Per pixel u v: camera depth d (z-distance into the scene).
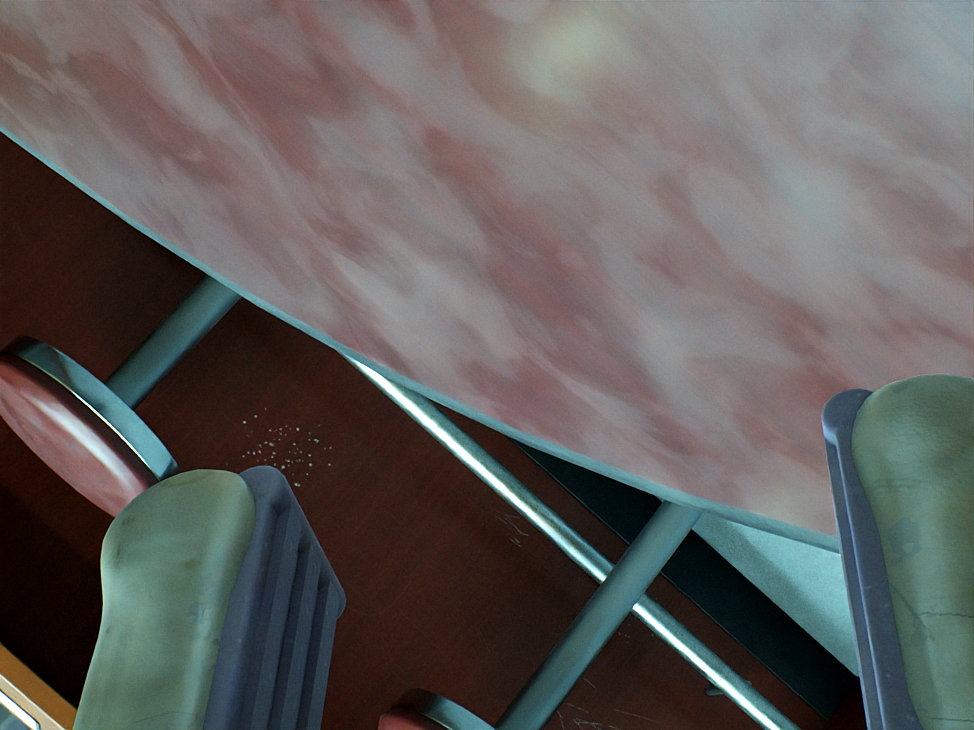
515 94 0.290
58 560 2.761
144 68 0.383
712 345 0.312
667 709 3.035
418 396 2.844
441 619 2.944
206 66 0.361
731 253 0.284
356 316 0.415
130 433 2.292
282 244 0.411
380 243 0.373
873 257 0.259
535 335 0.358
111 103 0.413
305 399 2.967
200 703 0.101
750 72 0.244
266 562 0.109
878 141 0.237
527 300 0.348
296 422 2.951
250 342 2.962
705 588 3.113
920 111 0.226
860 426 0.103
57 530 2.773
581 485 3.086
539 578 3.021
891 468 0.099
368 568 2.926
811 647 3.151
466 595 2.970
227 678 0.102
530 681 2.543
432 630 2.934
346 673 2.866
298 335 2.993
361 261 0.387
